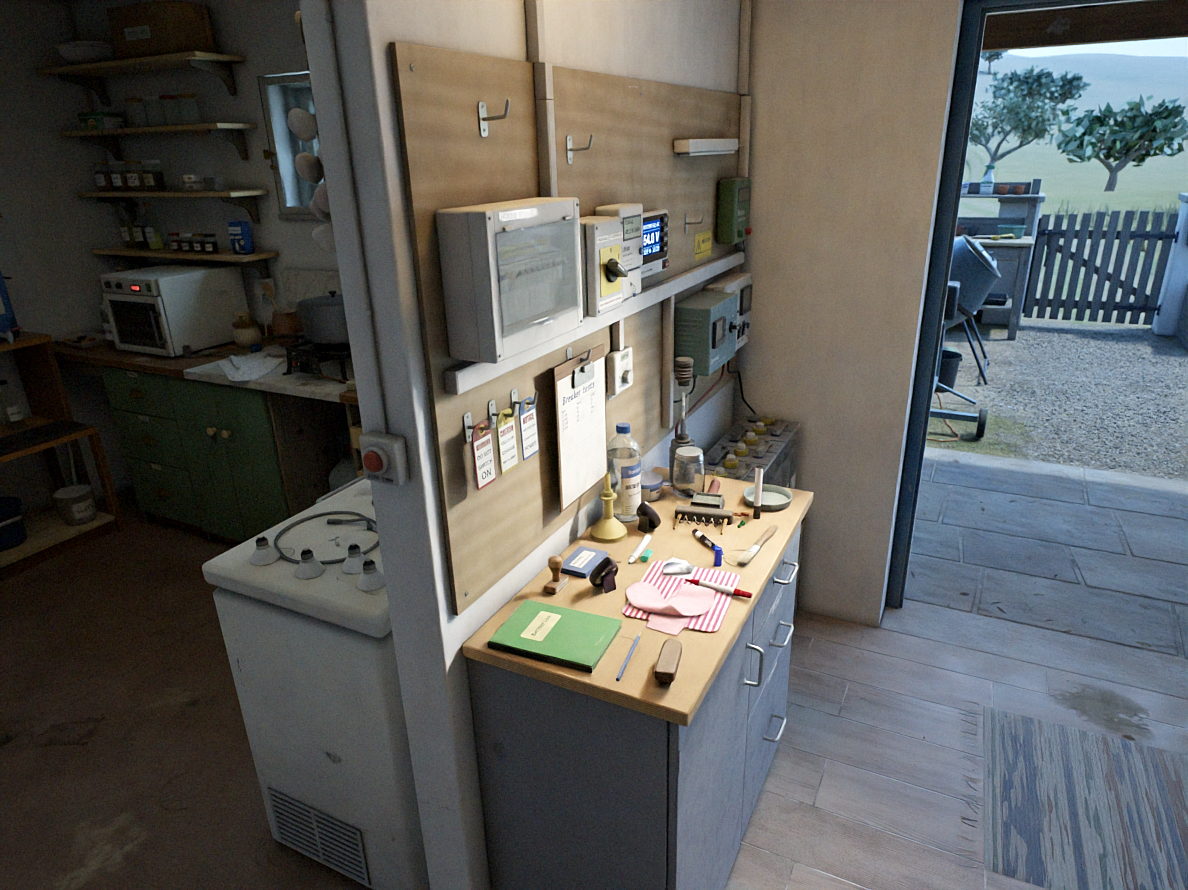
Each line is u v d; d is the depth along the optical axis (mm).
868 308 2521
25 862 2024
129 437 3662
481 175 1268
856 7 2250
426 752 1514
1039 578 3197
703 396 2399
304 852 1967
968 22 2271
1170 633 2819
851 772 2237
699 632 1447
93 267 3993
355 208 1123
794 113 2422
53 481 3944
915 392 2699
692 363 1974
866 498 2745
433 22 1131
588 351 1598
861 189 2409
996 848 1984
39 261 3763
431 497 1292
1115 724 2390
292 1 3127
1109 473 4159
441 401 1259
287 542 1824
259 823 2122
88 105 3859
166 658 2837
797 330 2652
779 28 2360
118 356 3536
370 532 1861
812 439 2761
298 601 1613
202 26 3275
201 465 3471
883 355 2551
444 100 1159
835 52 2313
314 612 1600
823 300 2578
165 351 3444
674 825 1360
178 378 3329
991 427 4871
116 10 3268
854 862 1958
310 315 3035
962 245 4596
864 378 2604
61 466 3994
